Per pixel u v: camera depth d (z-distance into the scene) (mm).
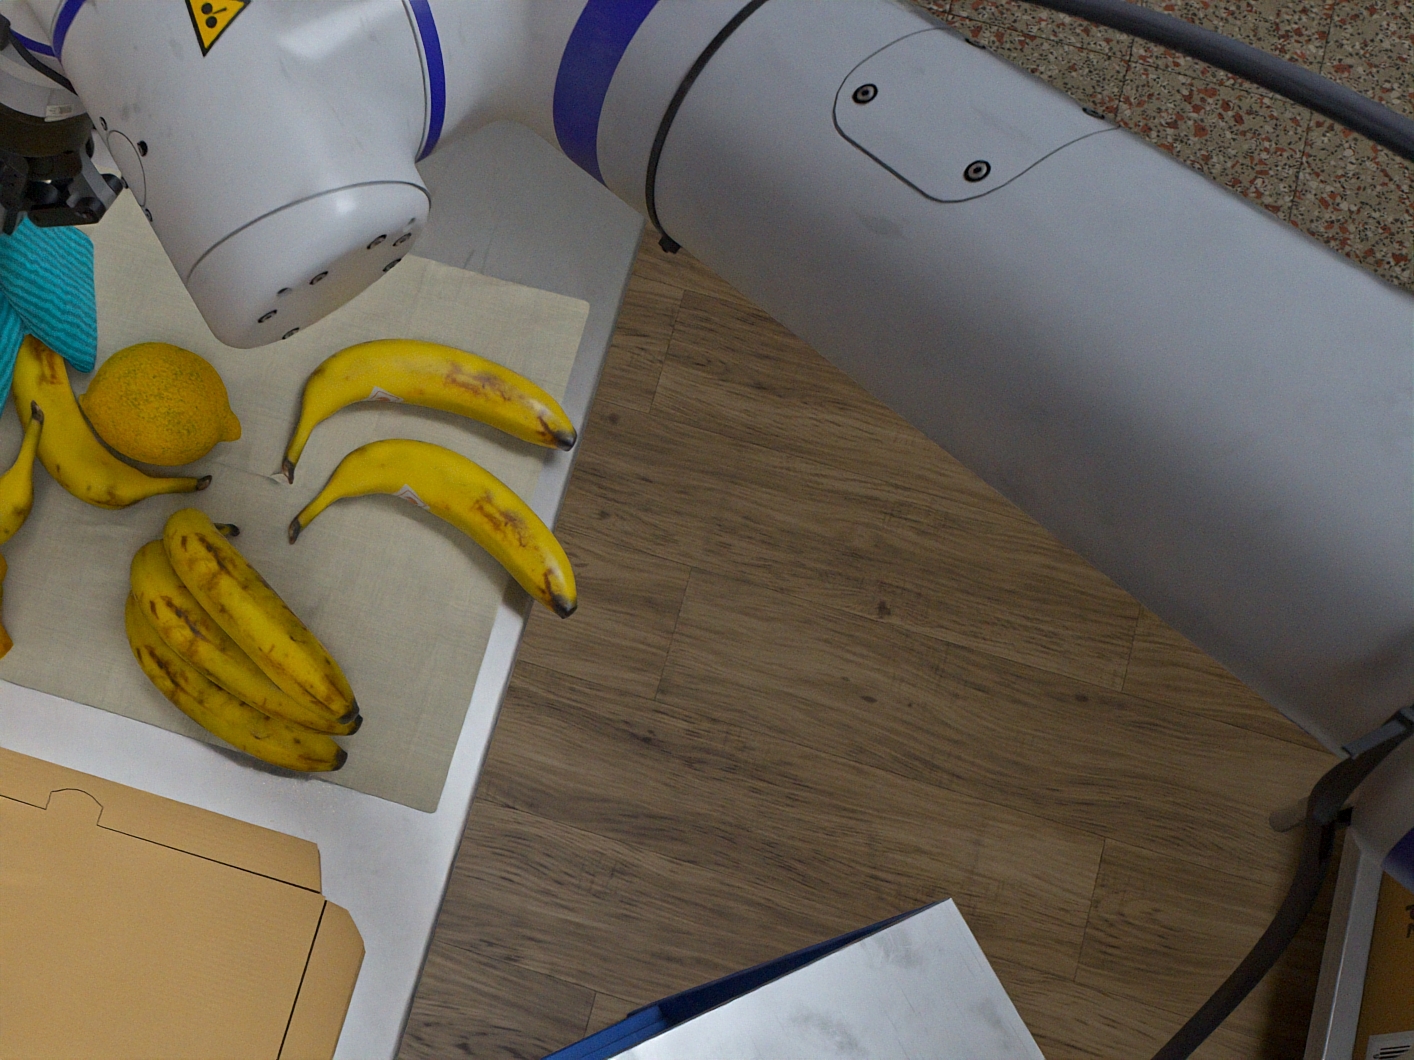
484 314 1020
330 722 911
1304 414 392
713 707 1899
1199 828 1859
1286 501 395
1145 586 440
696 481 1957
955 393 465
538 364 1013
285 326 624
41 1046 878
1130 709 1889
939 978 1121
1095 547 449
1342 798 396
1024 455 453
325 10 557
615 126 546
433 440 1004
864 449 1962
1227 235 416
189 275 599
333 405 985
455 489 959
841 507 1947
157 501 999
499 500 954
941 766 1879
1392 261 1999
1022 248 440
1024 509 474
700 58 510
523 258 1029
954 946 1126
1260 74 414
